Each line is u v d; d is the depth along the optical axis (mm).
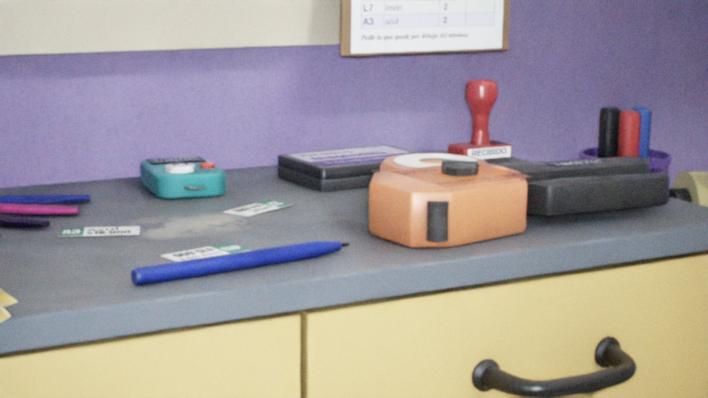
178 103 983
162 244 755
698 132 1263
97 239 766
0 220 793
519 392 733
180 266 673
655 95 1226
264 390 684
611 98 1199
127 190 919
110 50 929
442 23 1031
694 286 832
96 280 673
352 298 697
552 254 763
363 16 994
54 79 931
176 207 862
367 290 701
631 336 812
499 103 1135
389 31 1008
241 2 974
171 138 986
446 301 734
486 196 763
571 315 783
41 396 622
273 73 1018
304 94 1036
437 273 723
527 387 731
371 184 776
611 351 790
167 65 973
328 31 1016
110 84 953
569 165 859
